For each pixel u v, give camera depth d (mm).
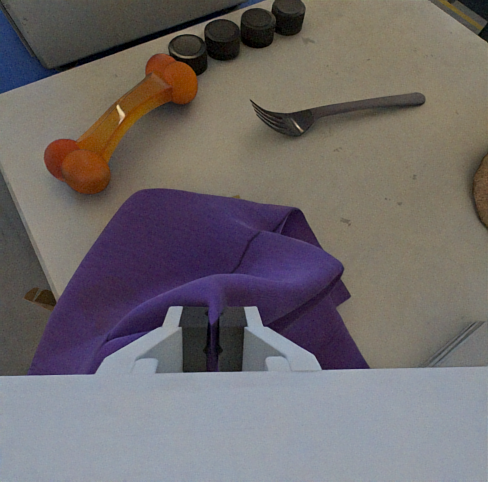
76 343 167
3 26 436
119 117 211
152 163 235
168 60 235
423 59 299
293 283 124
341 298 195
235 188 229
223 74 278
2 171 229
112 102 258
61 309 175
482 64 300
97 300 176
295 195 229
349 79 283
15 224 1228
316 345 182
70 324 172
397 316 196
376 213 226
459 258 214
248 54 290
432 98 278
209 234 165
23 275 1146
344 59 294
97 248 183
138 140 243
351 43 304
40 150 235
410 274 208
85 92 261
